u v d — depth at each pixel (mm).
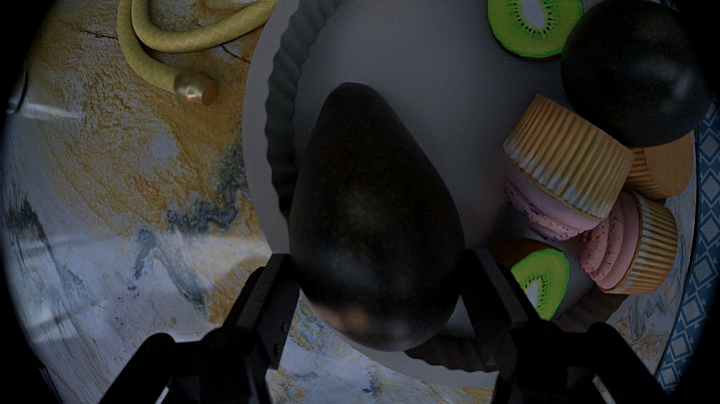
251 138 102
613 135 66
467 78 129
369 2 128
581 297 133
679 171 75
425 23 128
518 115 129
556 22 90
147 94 130
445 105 129
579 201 76
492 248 111
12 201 132
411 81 129
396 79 129
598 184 72
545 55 101
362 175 72
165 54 130
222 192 132
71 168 132
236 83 131
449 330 133
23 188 132
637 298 135
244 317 62
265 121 102
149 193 132
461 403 137
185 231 133
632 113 51
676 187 76
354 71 129
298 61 124
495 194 131
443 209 75
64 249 134
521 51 109
